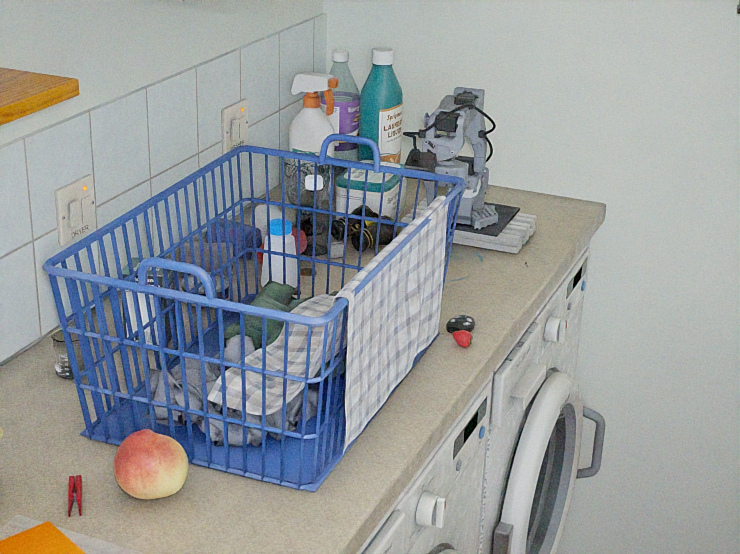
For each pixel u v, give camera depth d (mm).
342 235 2185
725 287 2392
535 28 2357
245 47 2228
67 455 1527
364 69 2530
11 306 1738
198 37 2089
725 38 2225
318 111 2333
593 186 2425
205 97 2129
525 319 1970
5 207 1686
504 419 1990
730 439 2502
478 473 1953
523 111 2427
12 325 1748
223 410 1452
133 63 1923
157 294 1406
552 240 2232
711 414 2499
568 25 2330
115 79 1886
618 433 2599
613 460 2627
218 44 2155
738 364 2438
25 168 1710
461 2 2397
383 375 1568
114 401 1512
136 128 1948
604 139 2382
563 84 2375
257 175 2364
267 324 1733
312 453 1540
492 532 2118
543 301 2065
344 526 1406
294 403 1588
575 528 2726
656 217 2396
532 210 2372
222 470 1500
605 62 2327
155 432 1514
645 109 2329
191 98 2086
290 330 1710
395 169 1820
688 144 2321
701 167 2326
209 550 1358
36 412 1620
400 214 2327
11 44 1649
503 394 1951
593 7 2299
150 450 1411
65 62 1764
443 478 1756
